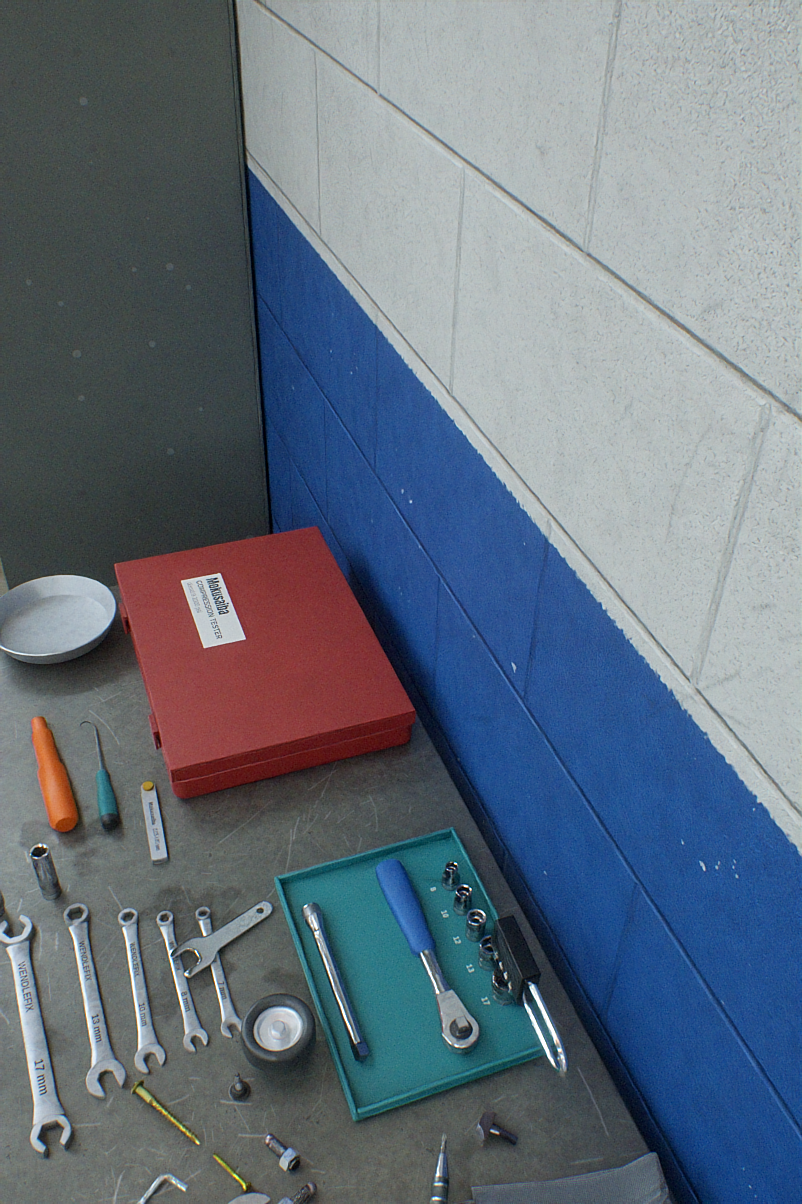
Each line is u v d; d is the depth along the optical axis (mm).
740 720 635
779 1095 681
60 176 1446
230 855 1039
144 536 1841
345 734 1112
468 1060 879
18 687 1214
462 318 906
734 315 561
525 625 915
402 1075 868
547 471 812
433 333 977
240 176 1528
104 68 1385
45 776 1079
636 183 621
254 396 1749
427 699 1237
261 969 944
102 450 1714
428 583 1144
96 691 1211
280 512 1832
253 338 1686
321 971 940
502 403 864
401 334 1060
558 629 853
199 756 1069
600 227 668
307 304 1376
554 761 917
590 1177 805
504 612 955
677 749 713
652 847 777
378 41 955
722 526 611
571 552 802
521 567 897
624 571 731
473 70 789
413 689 1283
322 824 1071
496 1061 869
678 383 623
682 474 639
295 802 1092
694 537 641
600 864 871
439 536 1078
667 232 602
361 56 1004
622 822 816
